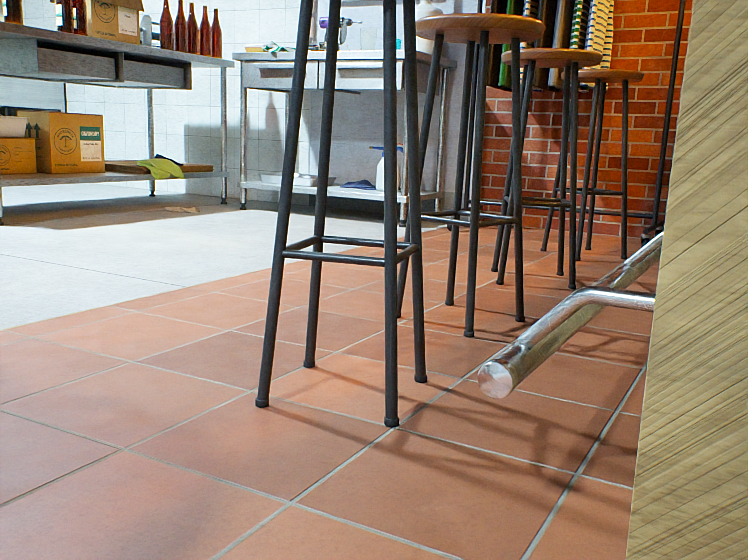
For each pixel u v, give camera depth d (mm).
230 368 1483
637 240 3685
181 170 4203
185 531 886
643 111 3659
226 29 4795
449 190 4216
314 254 1229
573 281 2412
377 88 3745
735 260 645
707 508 689
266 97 4726
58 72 3517
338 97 4473
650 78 3622
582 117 3802
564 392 1426
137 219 3681
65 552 837
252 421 1221
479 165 1744
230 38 4791
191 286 2217
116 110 5374
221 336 1705
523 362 880
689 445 688
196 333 1721
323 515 934
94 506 936
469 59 1910
